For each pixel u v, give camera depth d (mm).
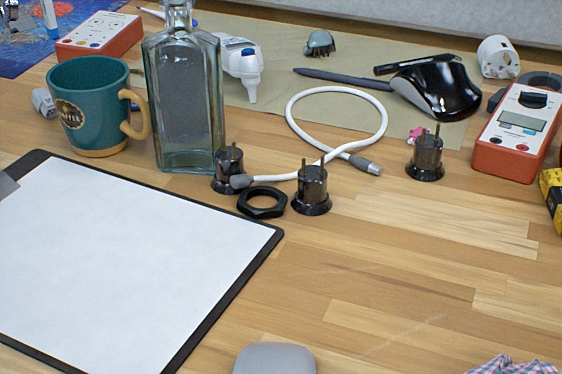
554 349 555
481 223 682
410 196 717
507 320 580
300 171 685
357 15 1045
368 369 539
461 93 834
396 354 551
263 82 915
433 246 654
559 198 679
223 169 707
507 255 644
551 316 583
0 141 800
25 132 816
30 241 654
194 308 585
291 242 659
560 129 823
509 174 735
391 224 681
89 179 734
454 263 636
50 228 669
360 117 842
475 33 1042
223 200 711
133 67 949
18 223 675
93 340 557
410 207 702
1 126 827
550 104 798
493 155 733
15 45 1003
